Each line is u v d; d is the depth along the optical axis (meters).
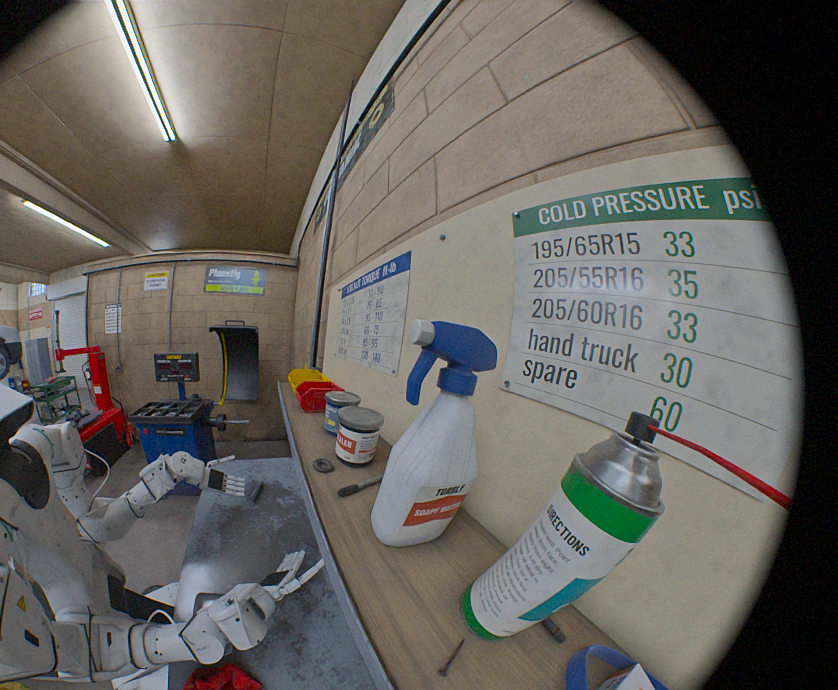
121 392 1.627
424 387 0.314
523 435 0.150
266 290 2.018
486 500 0.183
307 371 0.855
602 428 0.067
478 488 0.199
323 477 0.280
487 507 0.179
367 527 0.193
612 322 0.052
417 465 0.139
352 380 0.599
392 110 0.213
